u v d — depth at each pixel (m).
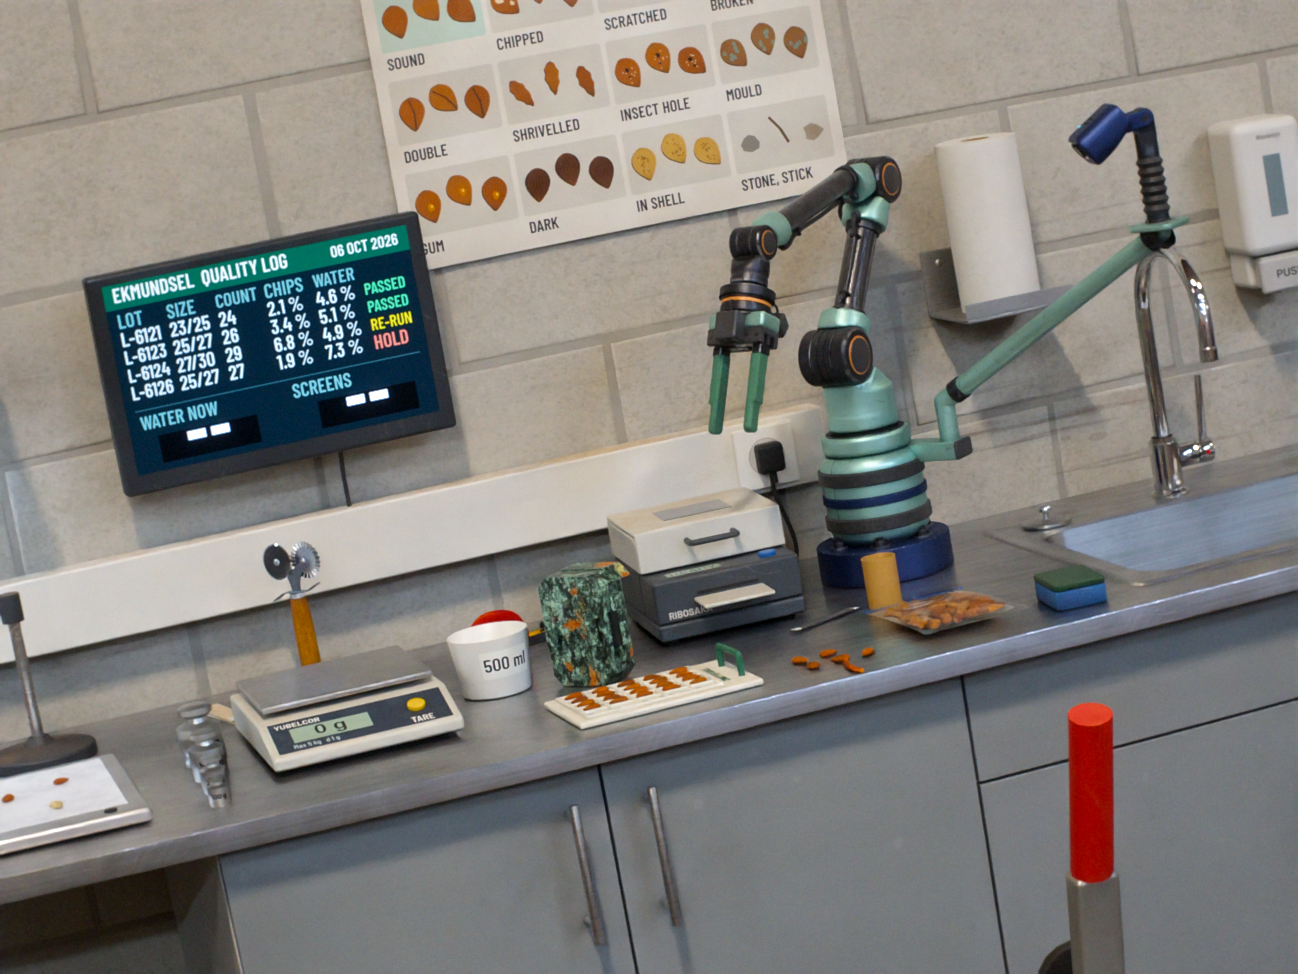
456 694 4.090
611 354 4.437
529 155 4.364
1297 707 4.046
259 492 4.321
